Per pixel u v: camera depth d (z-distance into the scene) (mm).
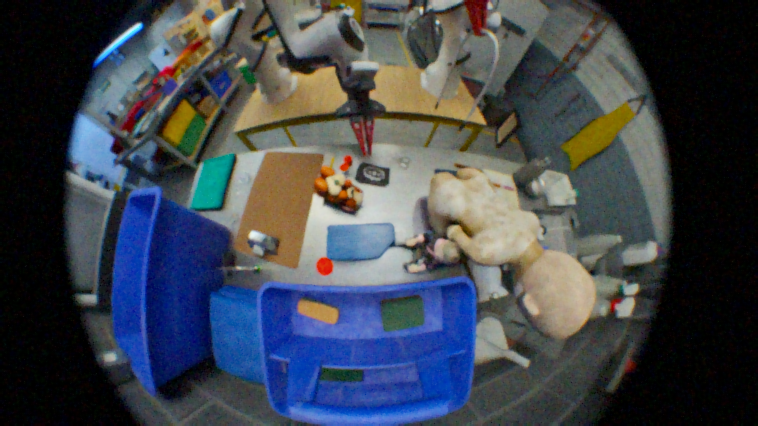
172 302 151
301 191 402
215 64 2494
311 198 396
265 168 424
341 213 388
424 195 405
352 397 220
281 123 517
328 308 289
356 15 2512
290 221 377
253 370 200
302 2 818
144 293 92
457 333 247
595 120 480
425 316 314
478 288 332
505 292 324
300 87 563
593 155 587
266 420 136
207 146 1609
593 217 649
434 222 333
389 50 2309
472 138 607
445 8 238
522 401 121
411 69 617
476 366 265
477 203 238
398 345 260
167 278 152
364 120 370
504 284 331
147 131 588
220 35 202
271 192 401
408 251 363
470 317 220
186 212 217
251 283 329
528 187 403
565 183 418
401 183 414
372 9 3801
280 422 143
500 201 228
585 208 746
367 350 248
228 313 236
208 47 1023
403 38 2611
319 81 573
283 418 155
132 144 558
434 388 125
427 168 430
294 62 246
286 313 291
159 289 129
